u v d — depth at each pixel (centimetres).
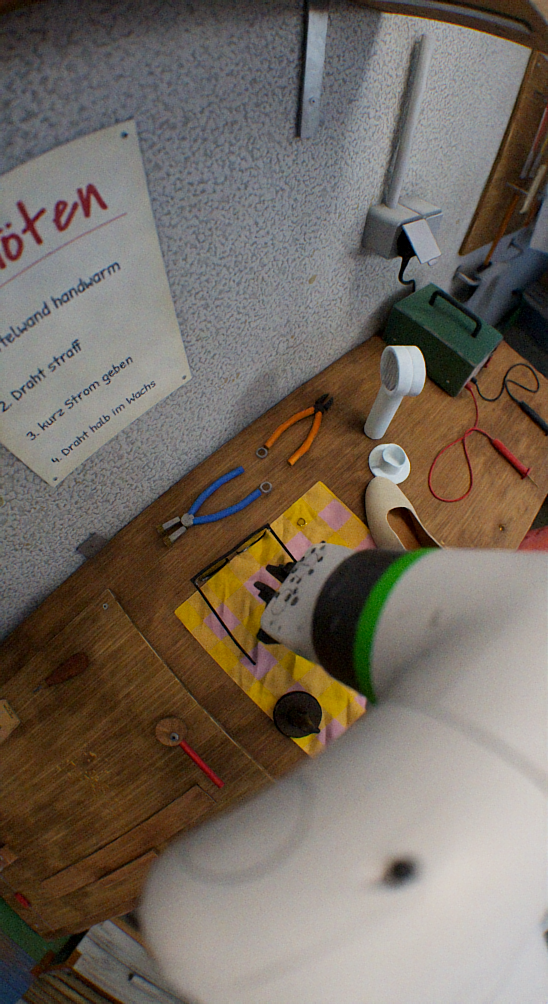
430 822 5.3
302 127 21.1
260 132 20.2
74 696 42.3
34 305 19.9
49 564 44.7
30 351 22.4
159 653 47.0
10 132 8.9
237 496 56.3
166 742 39.1
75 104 10.1
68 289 21.2
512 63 18.6
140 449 44.1
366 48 14.7
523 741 6.1
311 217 33.1
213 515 53.9
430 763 6.7
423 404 64.3
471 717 7.4
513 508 57.1
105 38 6.7
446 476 58.8
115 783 37.9
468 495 57.7
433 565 16.2
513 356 71.9
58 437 31.3
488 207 55.7
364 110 22.4
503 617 10.2
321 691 46.1
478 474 59.3
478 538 54.9
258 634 33.3
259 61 13.4
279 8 8.8
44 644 46.3
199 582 51.3
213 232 27.0
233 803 38.1
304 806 7.0
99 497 44.2
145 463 47.1
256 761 41.4
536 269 175.3
